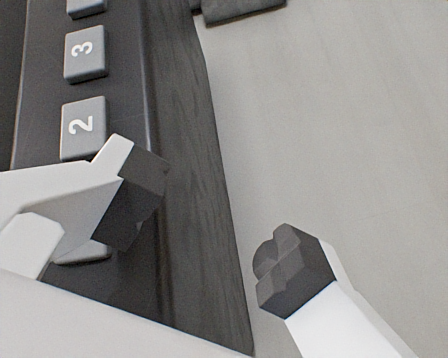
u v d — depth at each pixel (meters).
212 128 0.302
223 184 0.298
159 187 0.060
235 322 0.188
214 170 0.244
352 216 0.310
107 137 0.099
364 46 0.377
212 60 0.414
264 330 0.289
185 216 0.114
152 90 0.107
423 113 0.334
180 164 0.123
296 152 0.345
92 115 0.101
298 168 0.338
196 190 0.147
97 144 0.096
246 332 0.236
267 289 0.075
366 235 0.302
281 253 0.079
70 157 0.097
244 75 0.396
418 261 0.286
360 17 0.393
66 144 0.099
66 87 0.112
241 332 0.207
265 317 0.293
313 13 0.409
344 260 0.297
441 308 0.271
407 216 0.301
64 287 0.086
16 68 0.184
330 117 0.352
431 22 0.371
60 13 0.128
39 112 0.111
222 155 0.361
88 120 0.101
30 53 0.123
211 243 0.159
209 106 0.319
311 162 0.338
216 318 0.134
